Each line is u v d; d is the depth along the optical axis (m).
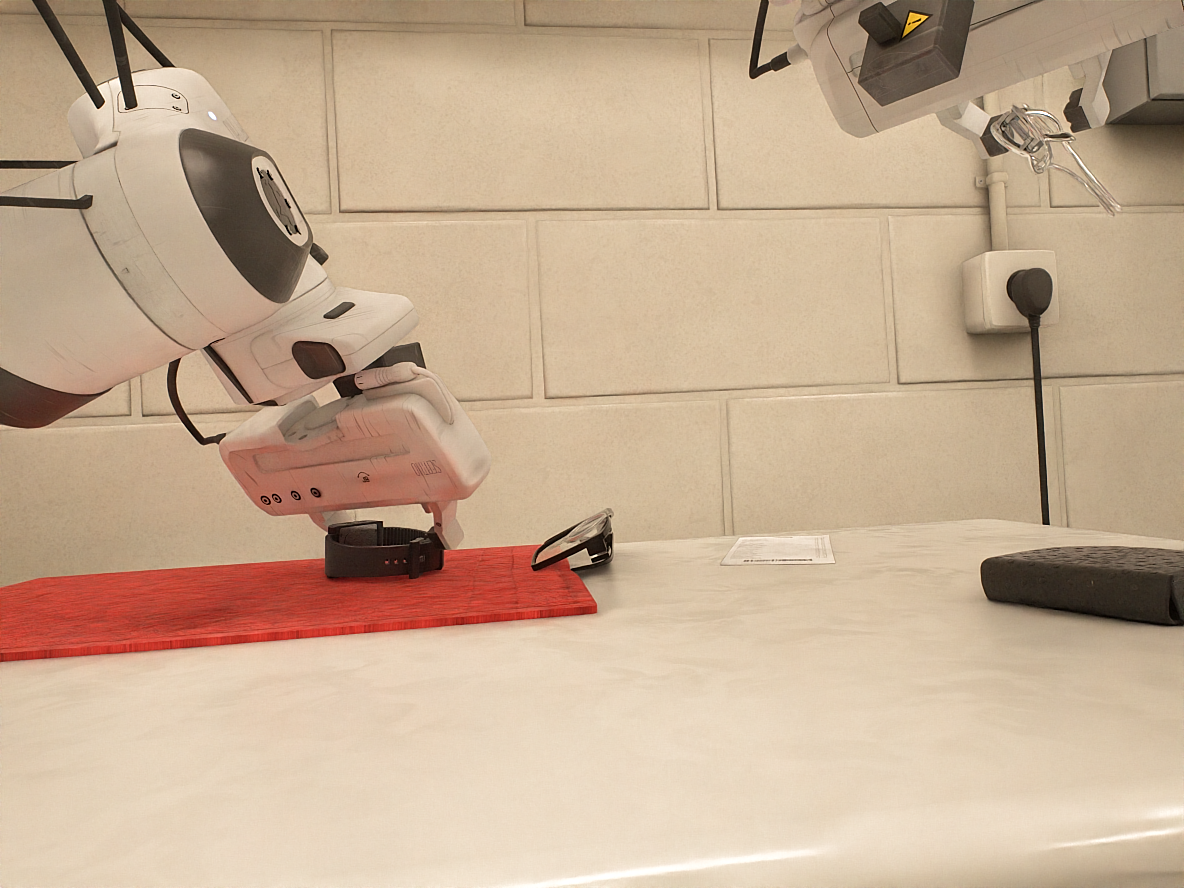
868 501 0.852
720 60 0.841
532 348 0.810
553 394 0.809
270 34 0.779
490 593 0.441
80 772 0.210
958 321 0.870
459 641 0.343
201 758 0.216
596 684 0.267
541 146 0.813
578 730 0.223
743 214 0.843
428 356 0.794
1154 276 0.903
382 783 0.193
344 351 0.422
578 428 0.812
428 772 0.198
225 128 0.410
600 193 0.820
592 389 0.815
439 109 0.800
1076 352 0.888
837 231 0.855
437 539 0.523
